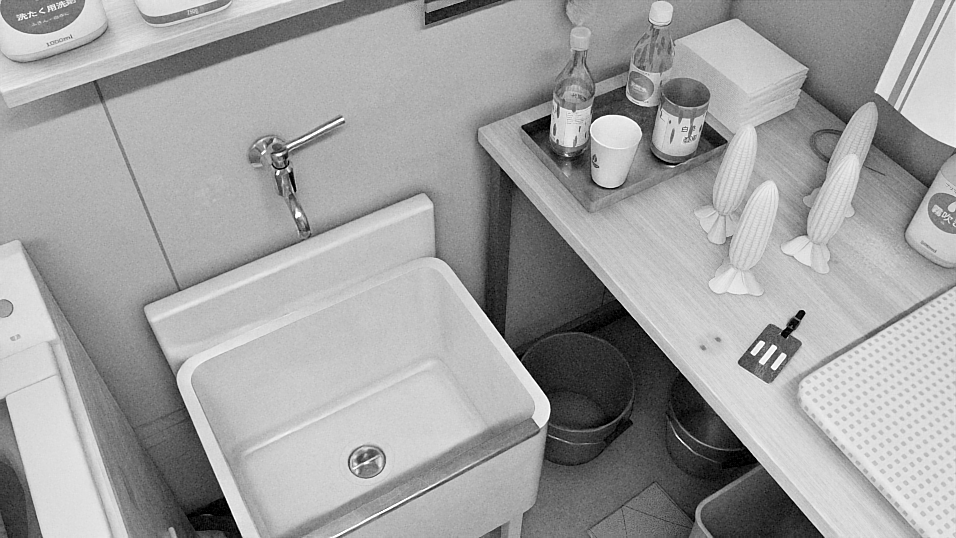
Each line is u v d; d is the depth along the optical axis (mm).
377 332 1588
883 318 1162
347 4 1143
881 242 1253
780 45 1510
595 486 1915
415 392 1701
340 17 1151
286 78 1173
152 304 1312
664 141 1332
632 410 1846
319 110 1242
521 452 1336
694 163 1340
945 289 1195
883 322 1157
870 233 1264
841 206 1136
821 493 995
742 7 1555
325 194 1364
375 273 1499
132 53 875
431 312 1621
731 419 1072
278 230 1364
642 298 1183
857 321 1158
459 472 1262
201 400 1421
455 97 1368
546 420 1320
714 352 1125
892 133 1368
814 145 1388
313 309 1458
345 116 1275
